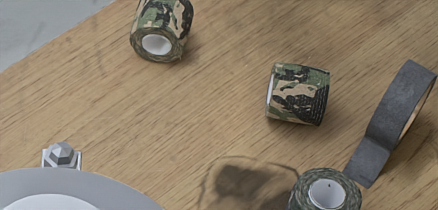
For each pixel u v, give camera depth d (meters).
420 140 1.026
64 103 1.039
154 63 1.068
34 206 0.515
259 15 1.106
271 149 1.016
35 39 2.207
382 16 1.111
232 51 1.079
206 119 1.033
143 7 1.048
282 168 1.005
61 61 1.067
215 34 1.090
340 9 1.114
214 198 0.984
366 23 1.105
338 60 1.077
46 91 1.047
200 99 1.046
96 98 1.043
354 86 1.059
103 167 1.001
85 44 1.079
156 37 1.068
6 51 2.188
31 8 2.252
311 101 0.993
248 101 1.046
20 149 1.010
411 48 1.088
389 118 0.964
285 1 1.118
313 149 1.017
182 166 1.003
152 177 0.996
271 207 0.980
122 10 1.105
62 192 0.575
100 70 1.062
